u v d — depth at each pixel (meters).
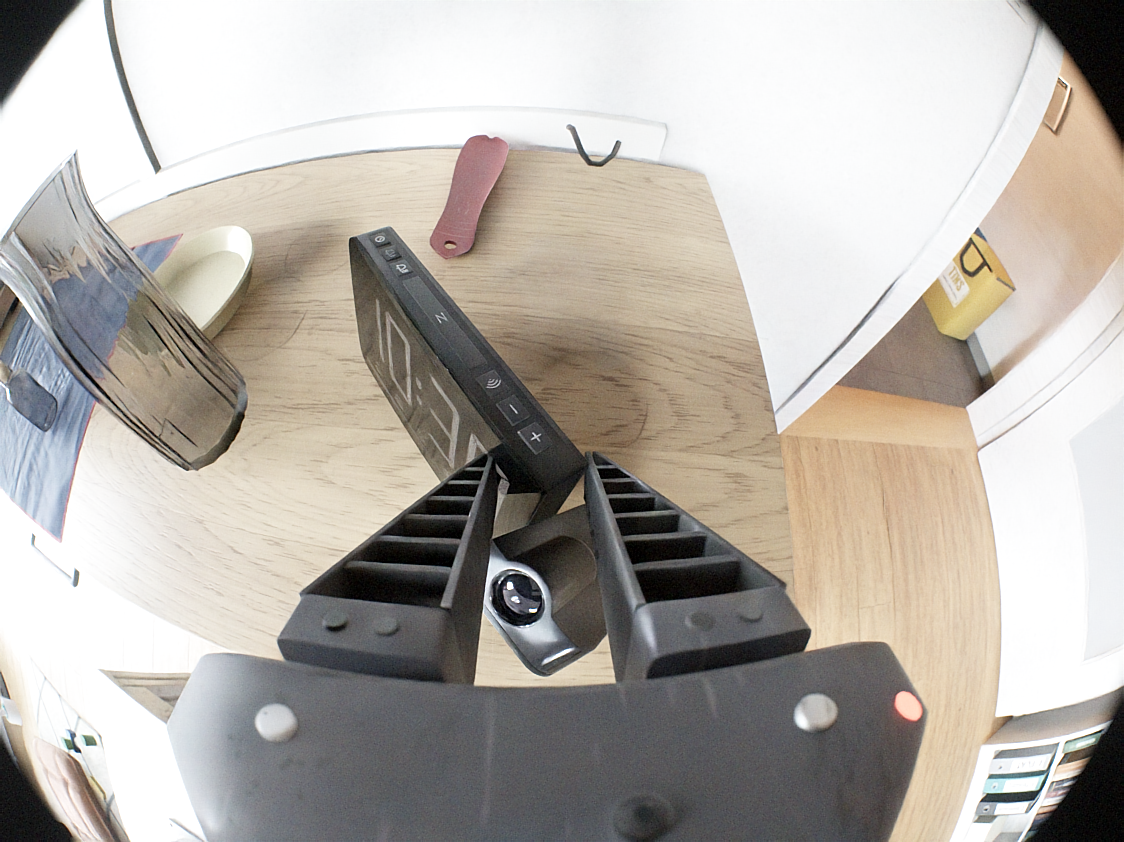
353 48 0.263
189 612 0.175
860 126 0.290
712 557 0.081
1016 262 0.856
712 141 0.358
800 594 0.793
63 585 0.579
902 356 1.128
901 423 0.998
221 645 0.171
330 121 0.329
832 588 0.799
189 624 0.171
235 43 0.213
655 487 0.232
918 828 0.422
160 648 0.608
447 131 0.352
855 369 1.075
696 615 0.063
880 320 0.540
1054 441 0.601
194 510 0.202
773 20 0.217
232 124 0.306
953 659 0.690
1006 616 0.694
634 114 0.343
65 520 0.175
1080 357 0.479
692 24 0.243
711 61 0.275
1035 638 0.516
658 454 0.240
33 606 0.486
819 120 0.302
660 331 0.278
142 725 0.182
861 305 0.539
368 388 0.246
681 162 0.388
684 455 0.241
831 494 0.899
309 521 0.209
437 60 0.290
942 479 0.937
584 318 0.278
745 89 0.295
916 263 0.420
